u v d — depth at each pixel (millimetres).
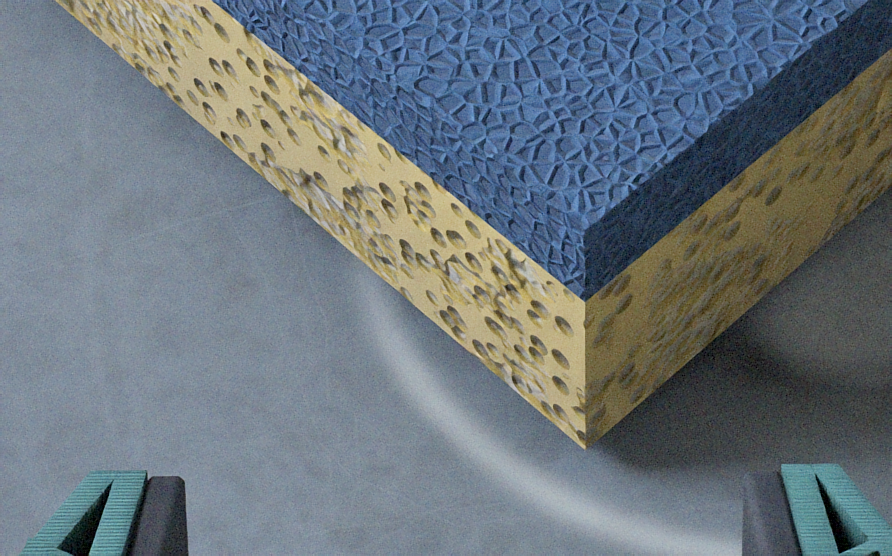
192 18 260
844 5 235
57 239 272
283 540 247
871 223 270
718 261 244
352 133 245
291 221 273
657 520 247
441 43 233
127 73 287
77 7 284
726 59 231
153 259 270
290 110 254
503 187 226
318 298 266
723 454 252
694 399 256
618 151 224
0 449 255
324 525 248
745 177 238
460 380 259
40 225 274
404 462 253
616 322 235
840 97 243
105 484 129
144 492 129
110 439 256
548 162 224
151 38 272
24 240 272
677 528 247
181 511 129
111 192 276
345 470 252
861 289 265
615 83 230
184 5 259
